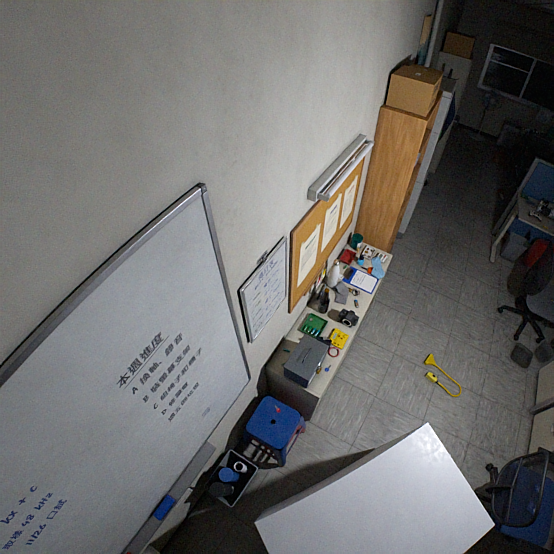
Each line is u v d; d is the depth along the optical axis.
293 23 0.630
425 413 2.222
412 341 2.636
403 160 1.801
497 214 3.765
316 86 0.879
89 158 0.388
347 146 1.403
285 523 1.107
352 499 1.159
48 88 0.289
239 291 1.039
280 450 1.716
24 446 0.436
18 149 0.293
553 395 1.919
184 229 0.638
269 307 1.336
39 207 0.351
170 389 0.865
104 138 0.394
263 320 1.339
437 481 1.172
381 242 2.388
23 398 0.412
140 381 0.712
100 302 0.507
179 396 0.935
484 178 4.341
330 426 2.211
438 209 3.802
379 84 1.448
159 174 0.524
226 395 1.345
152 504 1.101
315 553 1.022
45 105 0.297
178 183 0.577
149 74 0.404
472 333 2.649
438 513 1.081
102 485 0.715
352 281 2.151
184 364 0.881
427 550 0.986
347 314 1.887
